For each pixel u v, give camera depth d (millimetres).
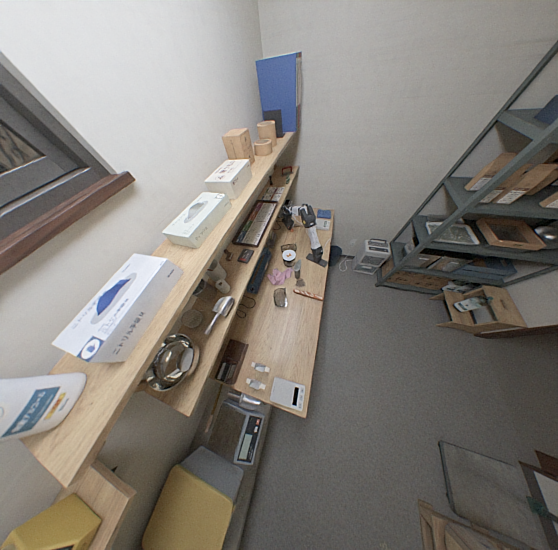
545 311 1062
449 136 904
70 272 313
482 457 1012
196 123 531
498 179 722
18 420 193
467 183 996
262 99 837
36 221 268
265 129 746
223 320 603
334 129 1037
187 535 571
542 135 580
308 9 679
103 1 276
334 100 916
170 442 717
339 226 1769
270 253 1258
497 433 1120
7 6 198
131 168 380
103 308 275
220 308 625
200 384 489
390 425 1228
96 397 252
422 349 1494
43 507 328
